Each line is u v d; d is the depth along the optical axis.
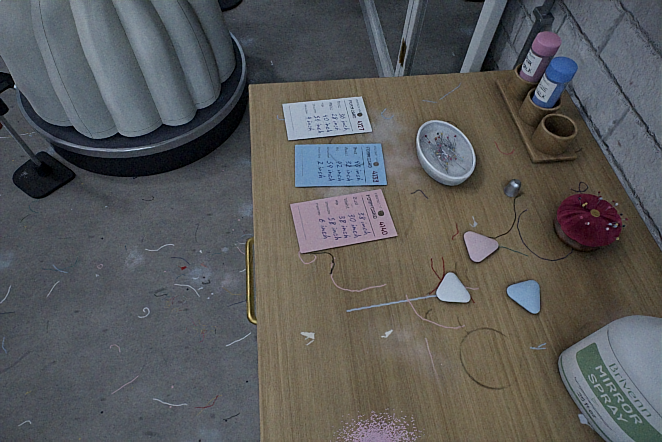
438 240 0.563
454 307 0.516
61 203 1.618
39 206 1.608
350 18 2.277
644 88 0.580
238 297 1.448
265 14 2.269
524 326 0.507
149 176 1.697
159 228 1.576
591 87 0.675
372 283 0.528
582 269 0.548
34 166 1.627
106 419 1.244
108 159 1.601
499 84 0.714
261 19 2.246
